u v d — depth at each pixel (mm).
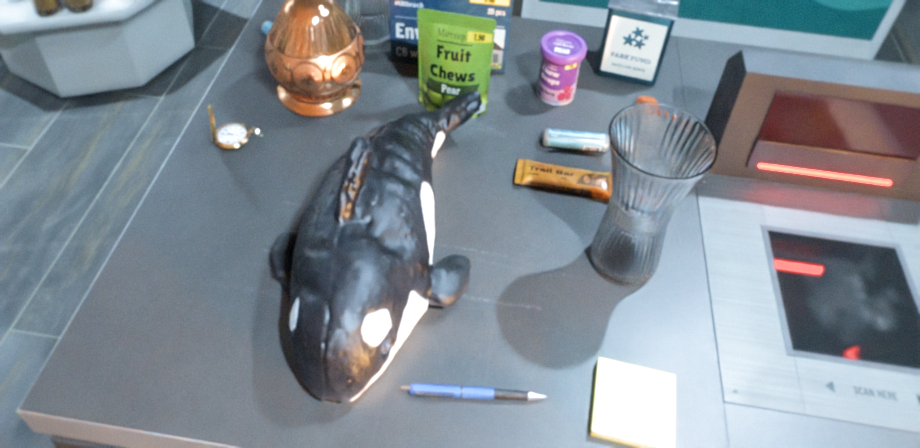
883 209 846
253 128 882
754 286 761
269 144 880
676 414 658
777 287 761
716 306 742
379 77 978
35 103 2323
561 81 922
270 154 868
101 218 2005
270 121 909
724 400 669
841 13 2347
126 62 2306
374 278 642
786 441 644
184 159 857
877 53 2701
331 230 667
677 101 968
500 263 769
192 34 2543
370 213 691
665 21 911
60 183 2089
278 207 811
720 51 1051
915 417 665
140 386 657
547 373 681
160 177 835
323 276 636
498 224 806
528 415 652
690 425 651
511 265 767
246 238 779
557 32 929
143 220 790
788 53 1055
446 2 924
